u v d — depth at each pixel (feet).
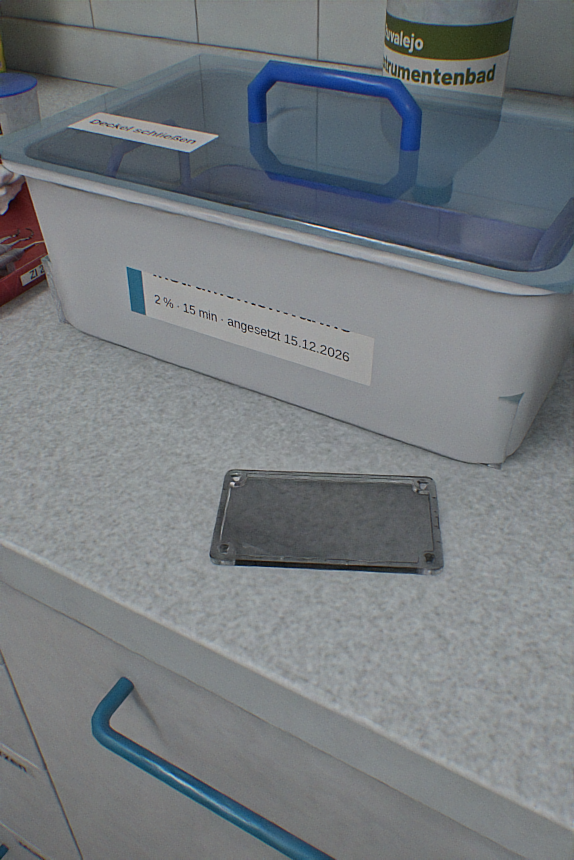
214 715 1.398
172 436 1.486
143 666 1.434
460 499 1.347
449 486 1.372
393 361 1.344
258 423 1.512
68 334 1.764
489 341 1.224
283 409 1.545
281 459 1.432
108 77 3.151
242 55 2.805
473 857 1.215
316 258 1.295
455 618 1.157
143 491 1.372
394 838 1.312
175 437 1.483
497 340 1.217
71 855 2.478
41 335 1.762
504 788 0.964
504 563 1.237
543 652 1.111
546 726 1.024
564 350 1.531
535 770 0.979
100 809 2.053
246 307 1.441
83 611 1.275
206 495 1.362
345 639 1.132
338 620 1.157
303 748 1.298
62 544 1.279
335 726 1.072
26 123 2.563
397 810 1.254
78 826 2.250
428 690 1.067
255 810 1.542
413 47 1.992
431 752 1.000
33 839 2.617
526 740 1.010
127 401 1.571
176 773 1.354
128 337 1.672
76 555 1.261
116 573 1.231
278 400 1.567
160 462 1.430
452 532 1.289
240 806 1.311
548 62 2.361
